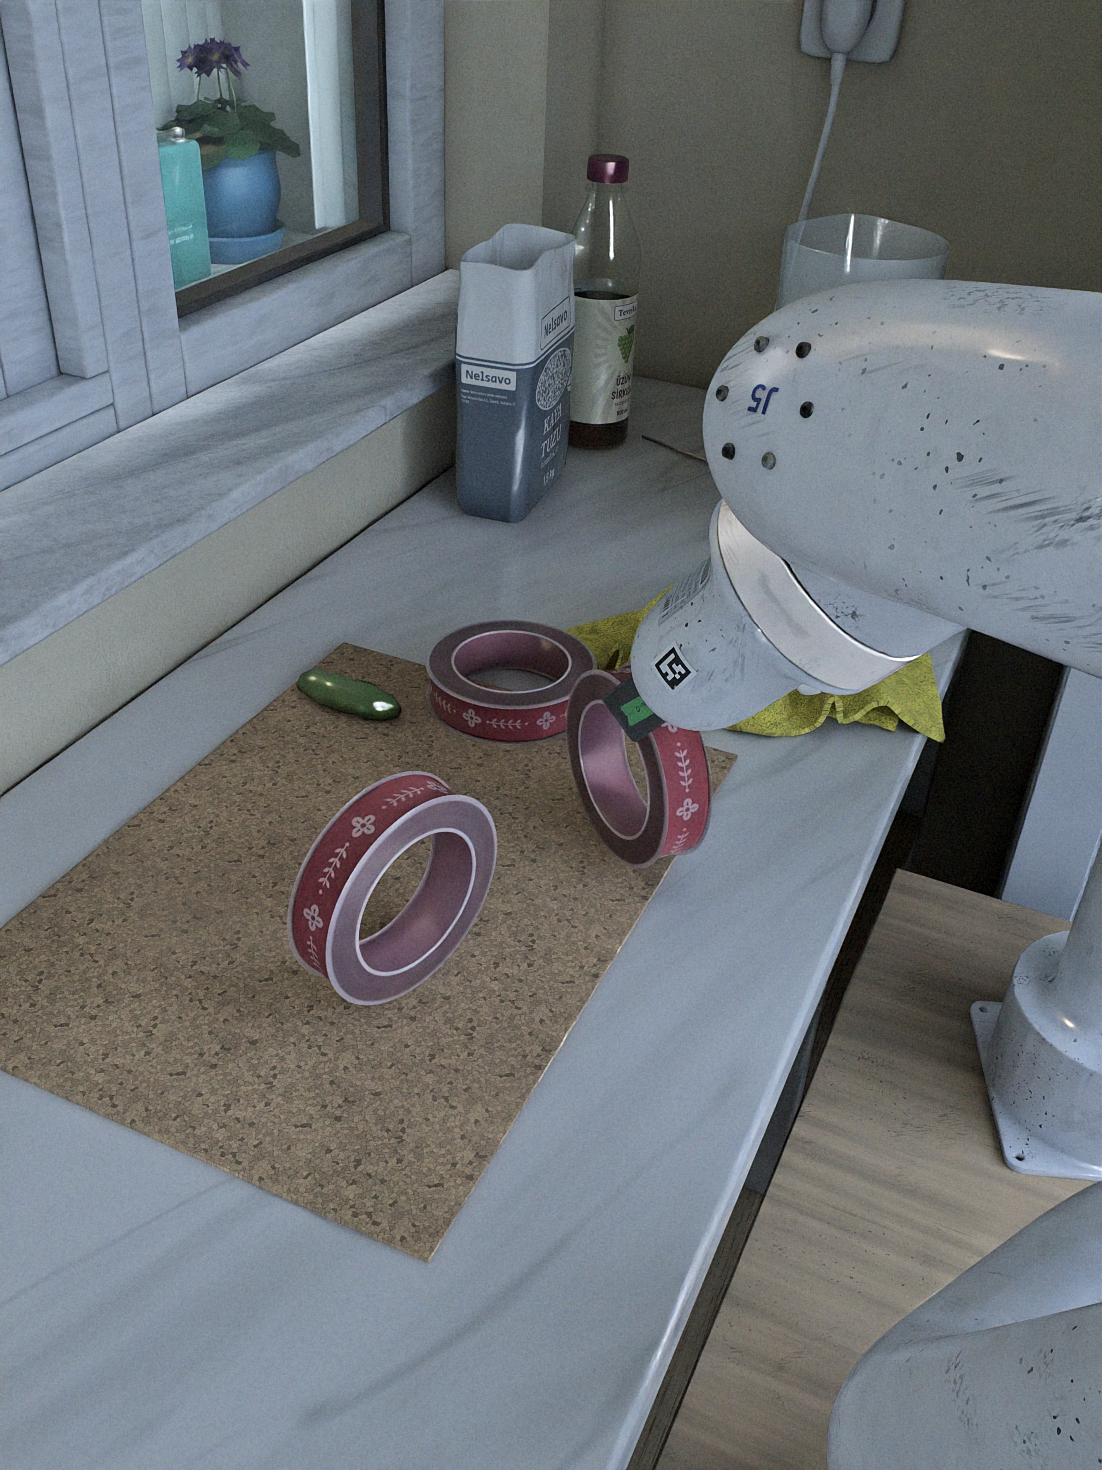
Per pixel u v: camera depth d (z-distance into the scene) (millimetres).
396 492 1070
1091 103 1063
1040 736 1356
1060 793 910
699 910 683
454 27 1126
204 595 871
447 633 904
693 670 423
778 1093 611
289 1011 612
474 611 930
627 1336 490
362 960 583
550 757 785
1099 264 1118
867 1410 349
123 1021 603
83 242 820
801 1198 733
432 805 578
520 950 651
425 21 1099
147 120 842
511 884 690
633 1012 623
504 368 975
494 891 685
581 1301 501
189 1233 518
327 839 568
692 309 1286
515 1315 495
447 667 815
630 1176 548
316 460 894
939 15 1077
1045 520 274
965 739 1393
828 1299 683
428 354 1043
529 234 1037
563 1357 482
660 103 1203
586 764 722
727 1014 625
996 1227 722
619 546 1022
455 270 1236
